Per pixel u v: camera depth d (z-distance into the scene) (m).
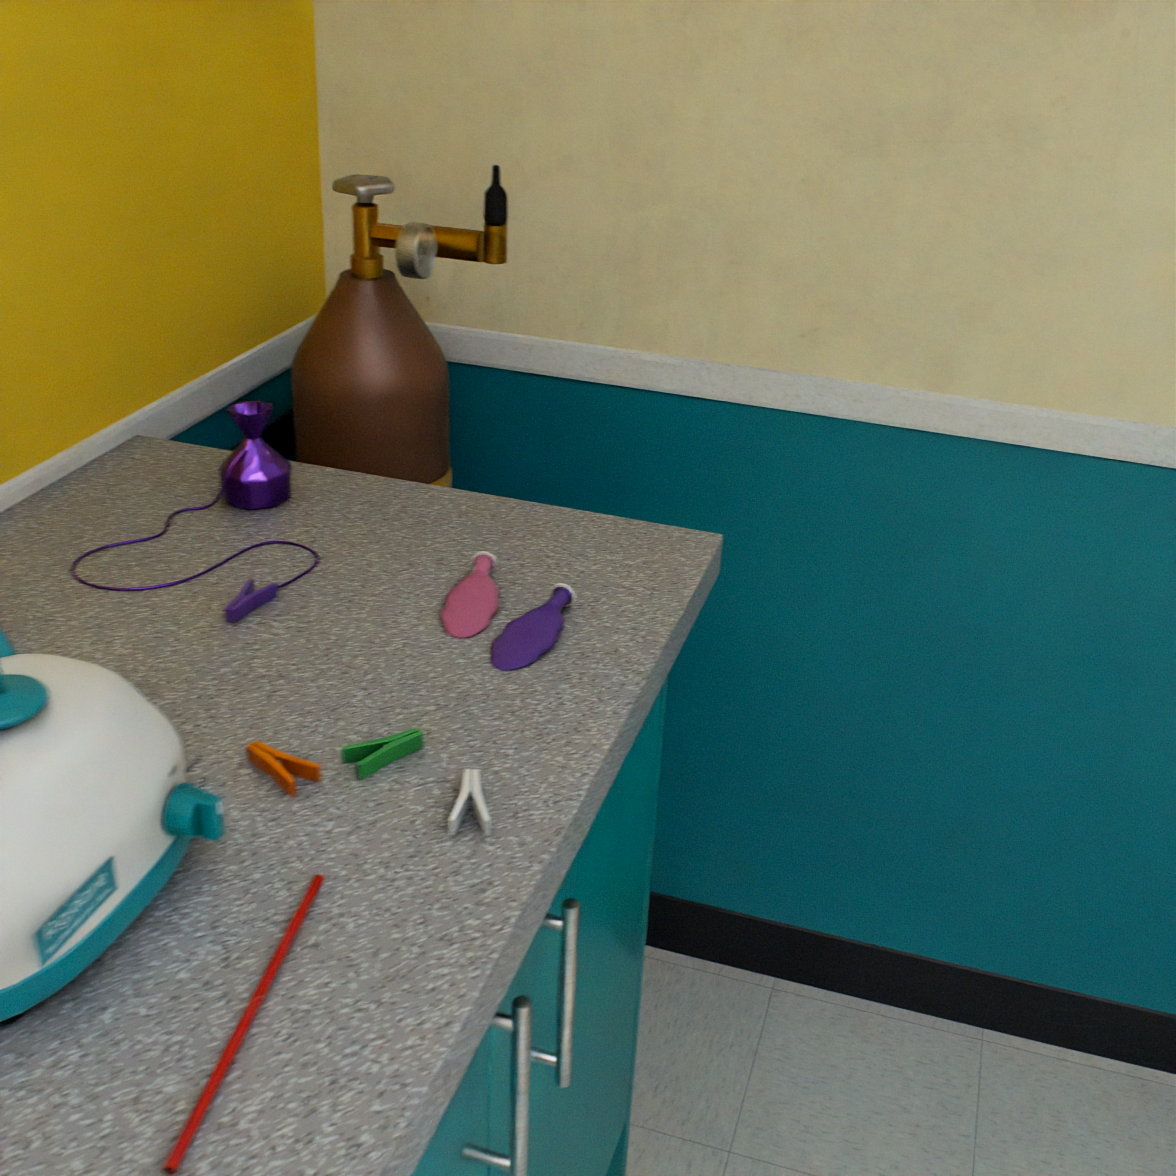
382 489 1.235
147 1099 0.603
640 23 1.421
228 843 0.770
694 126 1.452
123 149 1.238
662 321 1.562
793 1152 1.667
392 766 0.846
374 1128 0.596
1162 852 1.667
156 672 0.933
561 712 0.911
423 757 0.856
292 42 1.492
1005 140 1.361
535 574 1.094
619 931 1.257
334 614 1.019
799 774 1.782
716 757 1.811
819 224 1.457
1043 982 1.811
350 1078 0.621
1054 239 1.389
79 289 1.214
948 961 1.844
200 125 1.351
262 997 0.658
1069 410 1.463
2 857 0.608
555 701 0.923
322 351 1.410
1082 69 1.310
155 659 0.948
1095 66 1.306
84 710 0.671
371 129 1.566
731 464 1.615
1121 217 1.360
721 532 1.659
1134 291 1.387
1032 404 1.472
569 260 1.563
